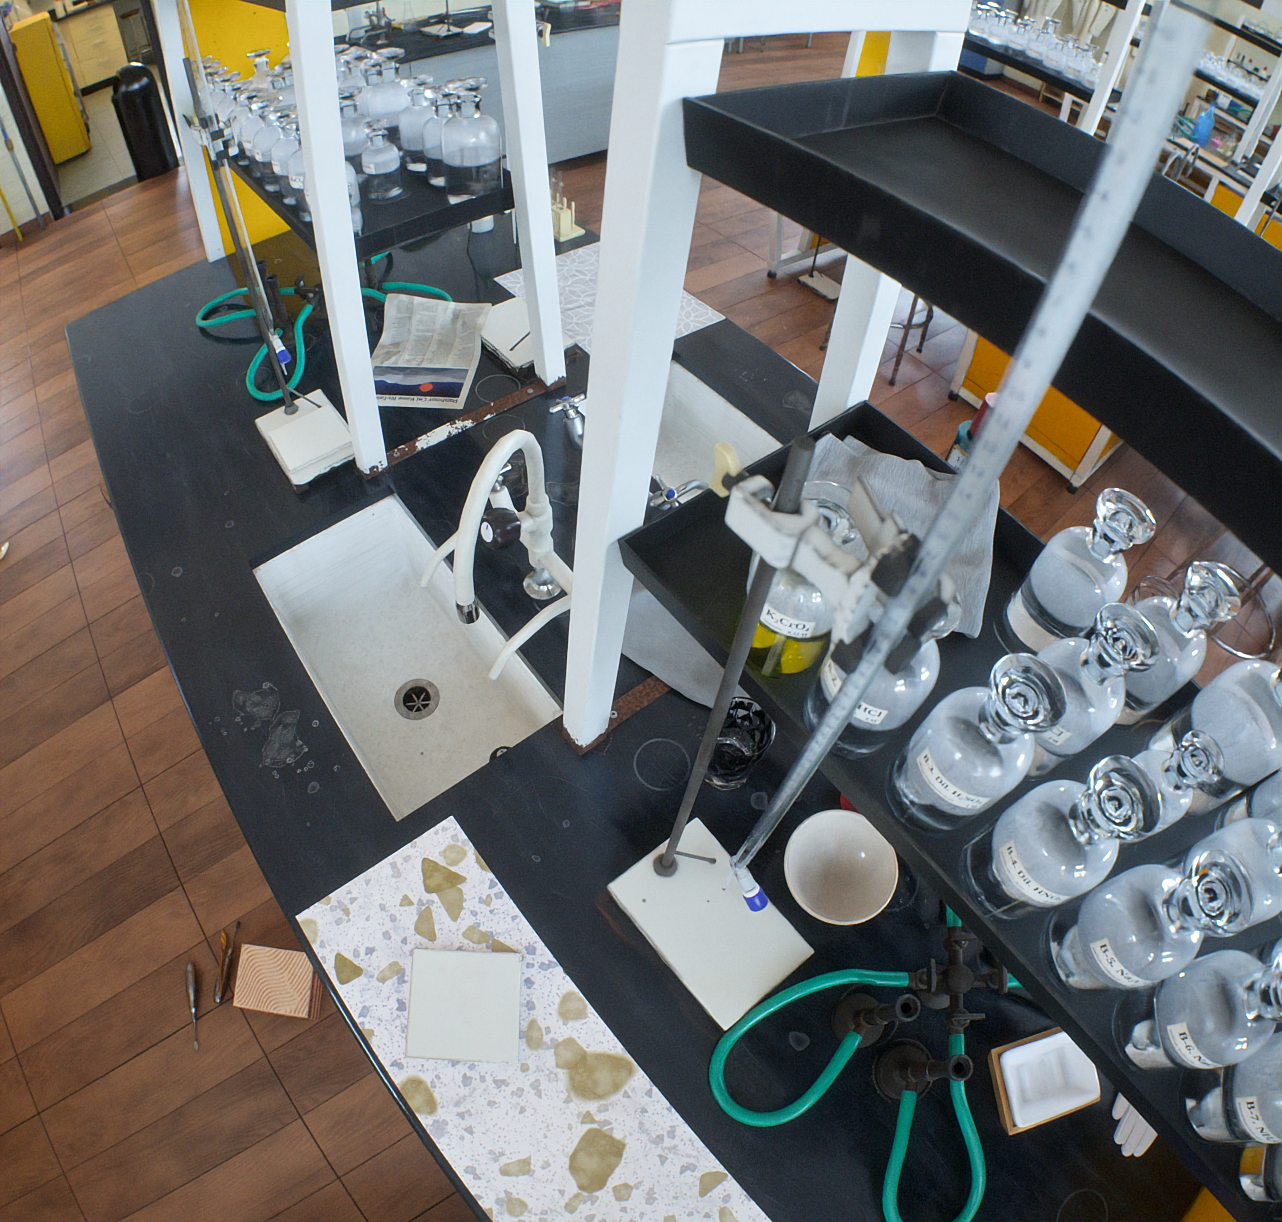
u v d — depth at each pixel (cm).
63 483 221.7
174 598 98.9
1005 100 40.0
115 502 109.5
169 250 315.4
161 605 98.1
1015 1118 60.3
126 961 138.8
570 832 82.9
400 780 106.0
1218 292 33.2
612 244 40.4
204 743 86.6
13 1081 118.3
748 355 134.3
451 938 75.0
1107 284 31.4
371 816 82.7
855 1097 66.4
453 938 75.1
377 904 76.6
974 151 40.7
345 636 119.7
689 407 139.1
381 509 114.6
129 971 137.6
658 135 33.5
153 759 167.7
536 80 81.3
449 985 71.5
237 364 130.2
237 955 142.9
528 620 99.0
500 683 113.1
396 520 117.4
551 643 97.1
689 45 30.3
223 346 133.8
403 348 132.6
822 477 67.2
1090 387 24.6
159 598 98.8
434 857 80.1
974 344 232.4
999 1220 57.6
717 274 299.4
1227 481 21.3
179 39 112.6
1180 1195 56.2
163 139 362.9
